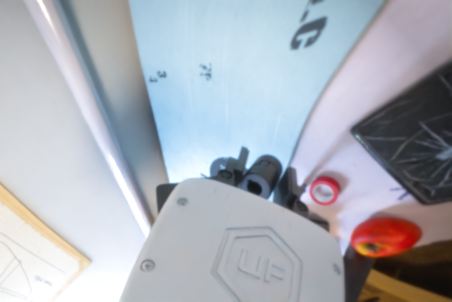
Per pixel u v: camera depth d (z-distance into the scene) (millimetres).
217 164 425
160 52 264
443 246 734
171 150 514
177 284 63
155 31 244
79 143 403
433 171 174
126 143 503
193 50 228
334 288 61
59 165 402
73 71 242
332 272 64
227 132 328
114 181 565
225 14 182
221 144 366
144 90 414
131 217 734
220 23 189
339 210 272
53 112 306
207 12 191
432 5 138
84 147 420
